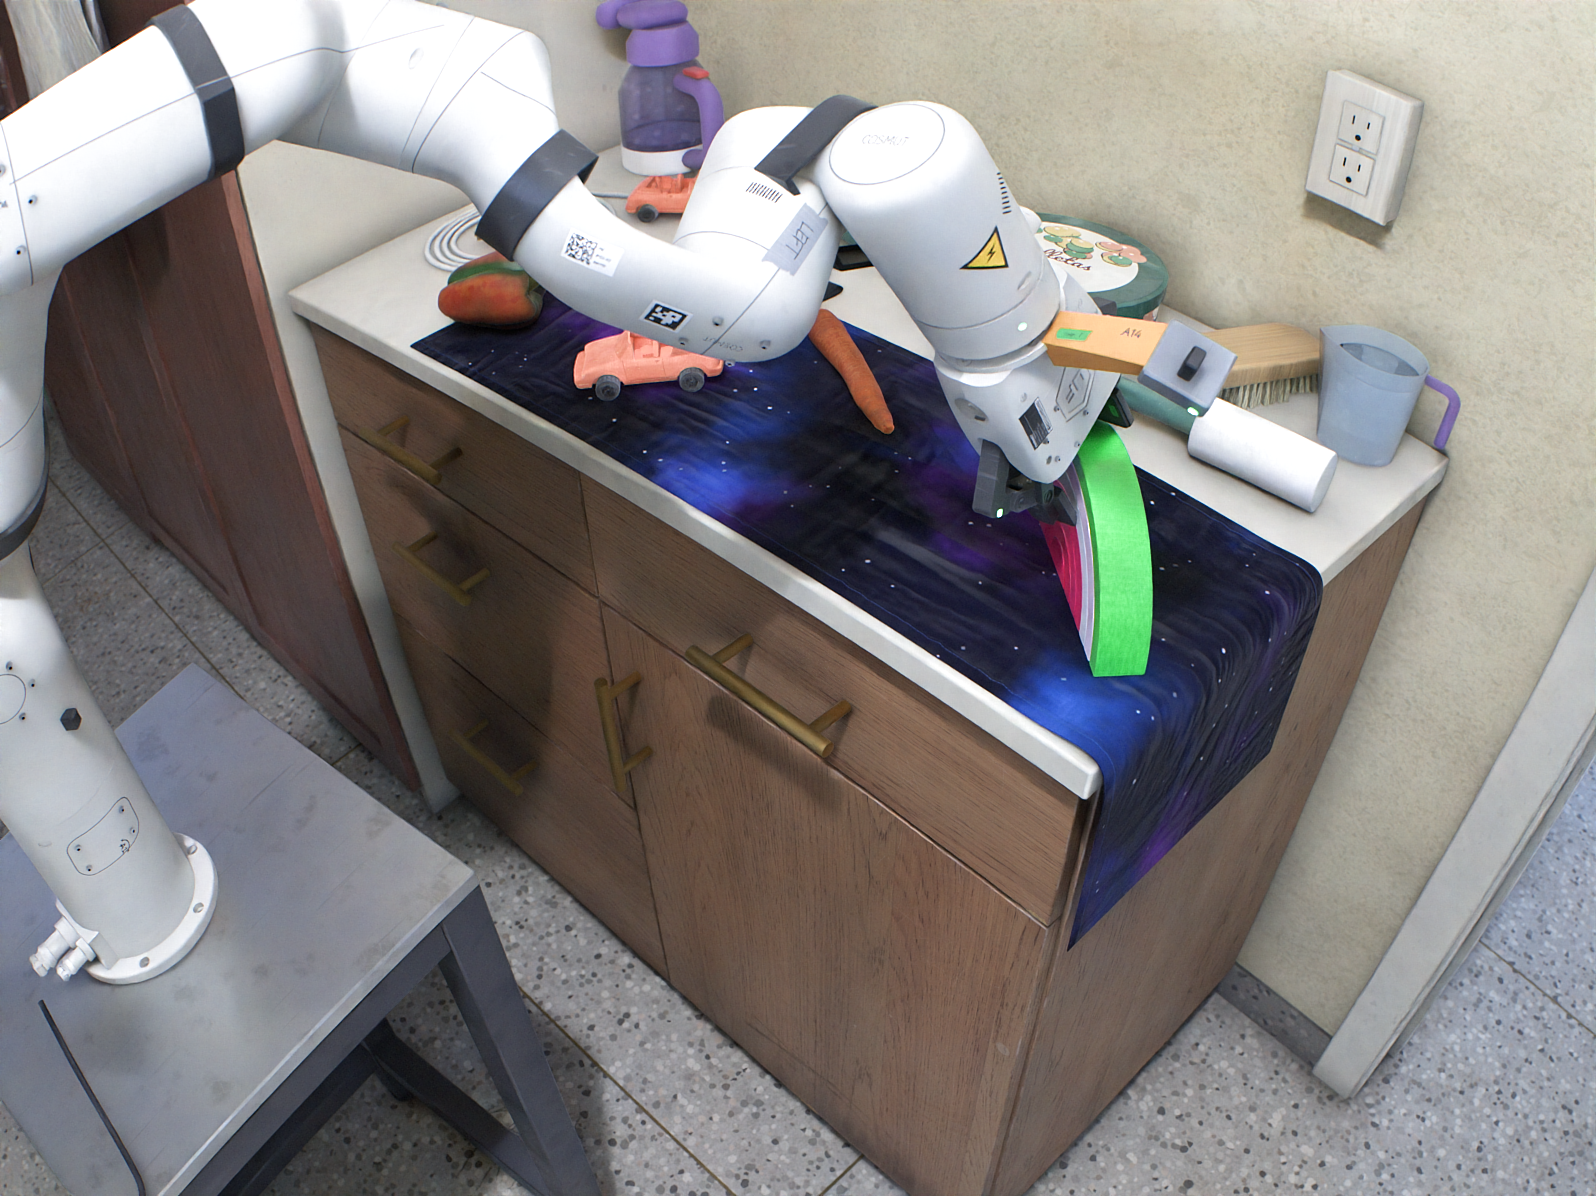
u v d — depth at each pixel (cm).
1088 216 99.4
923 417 88.8
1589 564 87.6
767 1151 152.9
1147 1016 133.7
